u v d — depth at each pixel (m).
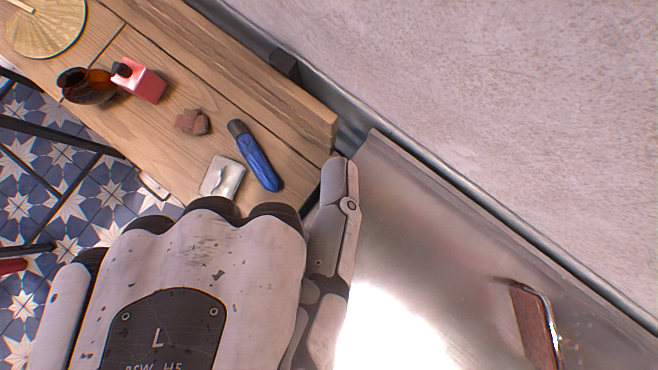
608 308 0.537
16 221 1.516
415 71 0.356
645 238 0.334
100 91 0.987
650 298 0.451
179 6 0.575
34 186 1.529
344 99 0.585
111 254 0.103
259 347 0.082
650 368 0.583
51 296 0.099
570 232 0.443
